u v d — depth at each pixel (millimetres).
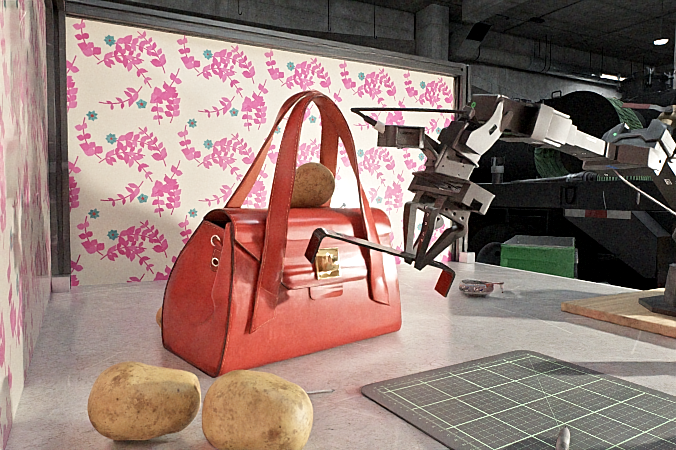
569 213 3329
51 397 535
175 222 1295
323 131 745
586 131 3493
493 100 581
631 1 10491
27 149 665
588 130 3478
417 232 1667
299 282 648
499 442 440
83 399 530
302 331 660
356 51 1484
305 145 1456
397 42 11358
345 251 707
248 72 1364
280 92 1411
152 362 651
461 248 1711
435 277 1373
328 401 532
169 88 1269
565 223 3586
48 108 1112
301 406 415
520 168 4565
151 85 1248
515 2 9385
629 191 2951
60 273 1150
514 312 957
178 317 687
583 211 3233
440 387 567
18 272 543
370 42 11250
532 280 1336
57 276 1114
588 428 468
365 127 1549
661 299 959
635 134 744
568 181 3443
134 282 1249
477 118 600
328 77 1479
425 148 580
